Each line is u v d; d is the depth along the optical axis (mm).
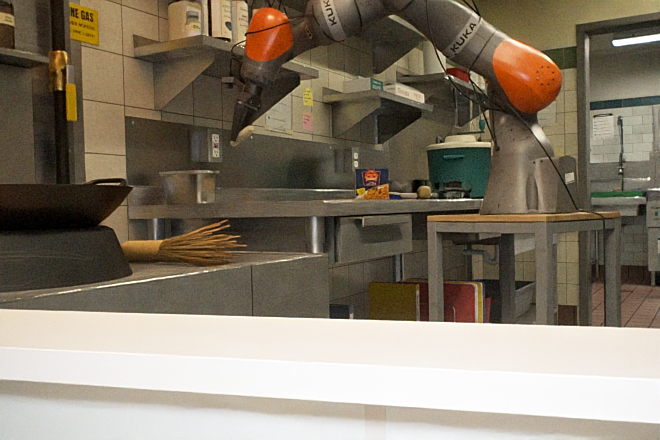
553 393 244
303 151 2802
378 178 2604
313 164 2870
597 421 335
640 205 6681
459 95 4048
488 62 1728
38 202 908
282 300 1066
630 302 5608
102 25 1895
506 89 1742
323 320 369
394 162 3582
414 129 3818
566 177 1726
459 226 1765
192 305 885
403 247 2048
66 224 976
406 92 3126
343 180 3097
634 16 4305
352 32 1781
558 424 340
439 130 4157
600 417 240
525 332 323
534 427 344
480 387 252
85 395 423
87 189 950
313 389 271
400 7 1676
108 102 1912
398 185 3205
